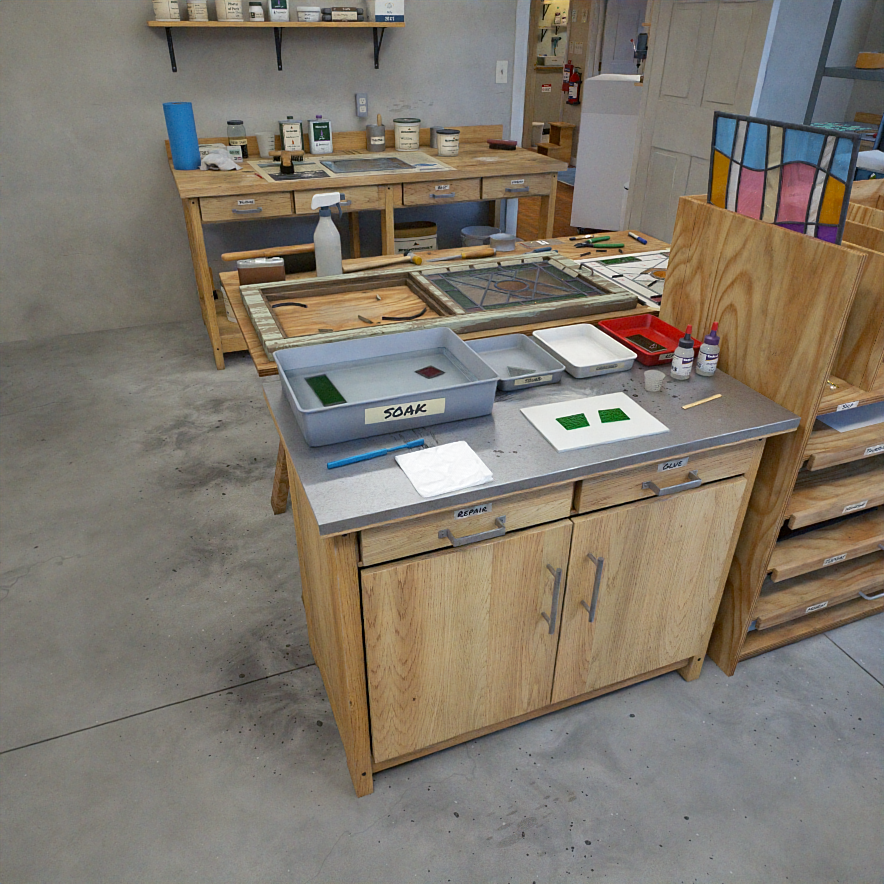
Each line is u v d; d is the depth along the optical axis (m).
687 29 4.002
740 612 1.785
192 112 3.272
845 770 1.647
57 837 1.502
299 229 4.034
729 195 1.588
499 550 1.337
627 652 1.662
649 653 1.698
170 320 4.017
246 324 1.795
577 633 1.554
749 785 1.614
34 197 3.490
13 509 2.493
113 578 2.192
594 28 7.528
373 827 1.525
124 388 3.304
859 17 4.698
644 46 6.562
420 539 1.253
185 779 1.618
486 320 1.756
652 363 1.636
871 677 1.881
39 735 1.714
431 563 1.289
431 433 1.371
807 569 1.736
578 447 1.322
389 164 3.476
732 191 1.576
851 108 4.988
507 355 1.683
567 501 1.343
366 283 2.019
